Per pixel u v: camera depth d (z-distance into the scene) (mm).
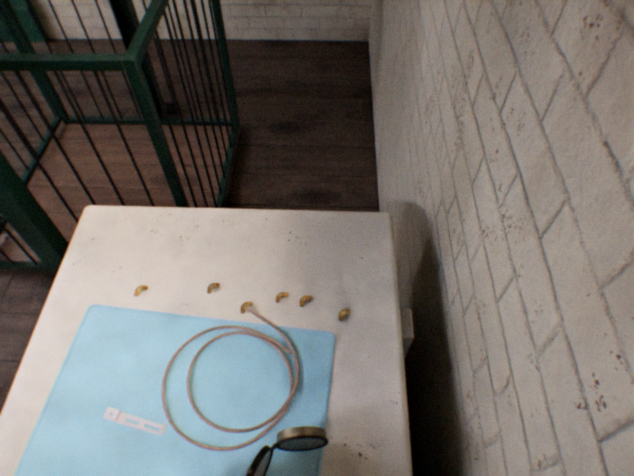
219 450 683
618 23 374
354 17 2752
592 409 399
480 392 689
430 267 1042
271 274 869
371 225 935
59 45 2885
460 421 783
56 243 1484
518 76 578
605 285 387
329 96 2555
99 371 758
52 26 2856
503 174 622
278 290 848
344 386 744
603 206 393
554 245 477
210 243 911
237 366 763
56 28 2867
